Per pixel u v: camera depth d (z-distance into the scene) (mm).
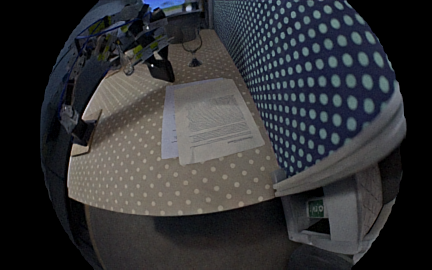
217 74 461
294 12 100
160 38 317
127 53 745
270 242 737
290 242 712
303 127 181
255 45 270
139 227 761
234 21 347
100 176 260
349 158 78
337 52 75
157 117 363
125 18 168
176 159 300
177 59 545
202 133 334
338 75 88
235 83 433
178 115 363
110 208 219
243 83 434
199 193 263
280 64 200
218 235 789
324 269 182
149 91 427
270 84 261
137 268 503
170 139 326
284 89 213
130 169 282
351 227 143
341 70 81
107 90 474
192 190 266
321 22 70
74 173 243
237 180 278
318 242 273
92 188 235
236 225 831
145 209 235
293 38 136
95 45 225
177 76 464
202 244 745
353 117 82
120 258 510
